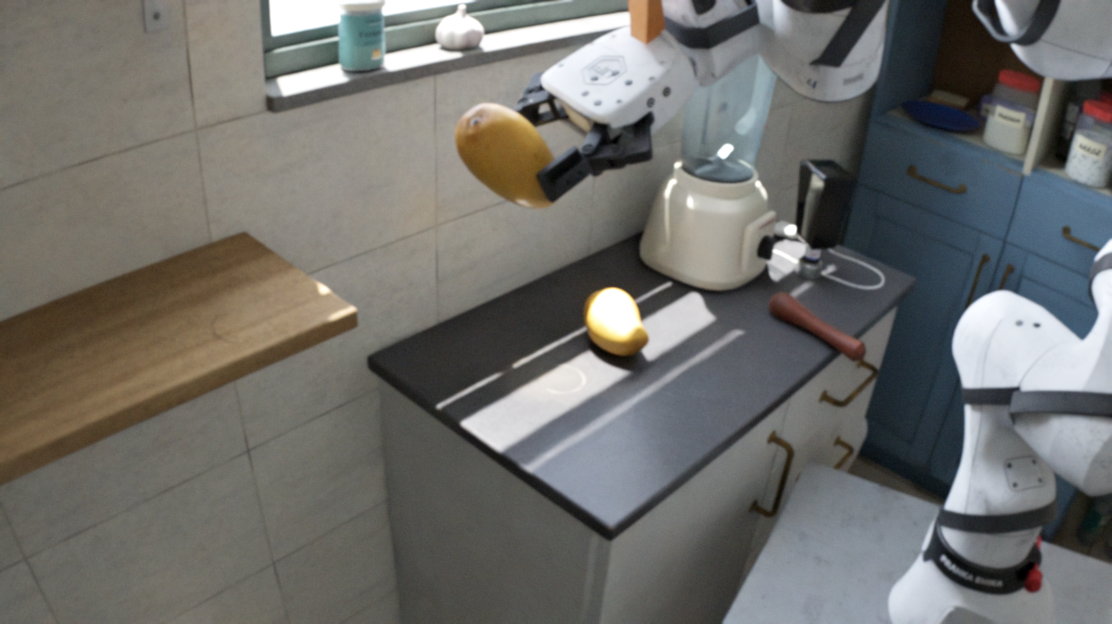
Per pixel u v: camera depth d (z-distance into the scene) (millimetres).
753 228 1205
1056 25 618
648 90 673
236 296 743
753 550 1279
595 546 900
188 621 999
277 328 703
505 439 937
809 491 1090
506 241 1177
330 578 1178
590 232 1313
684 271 1246
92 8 644
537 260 1244
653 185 1390
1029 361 710
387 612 1314
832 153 1884
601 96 679
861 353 1095
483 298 1189
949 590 819
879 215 1935
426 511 1129
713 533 1102
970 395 778
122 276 762
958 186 1766
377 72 889
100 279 753
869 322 1203
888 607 916
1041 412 678
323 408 1043
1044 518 749
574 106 687
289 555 1097
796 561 981
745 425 983
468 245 1124
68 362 638
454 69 965
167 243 796
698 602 1185
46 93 643
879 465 2228
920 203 1848
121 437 834
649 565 981
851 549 999
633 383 1041
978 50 1957
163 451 883
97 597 876
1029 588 780
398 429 1100
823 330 1130
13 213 660
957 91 2039
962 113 1912
